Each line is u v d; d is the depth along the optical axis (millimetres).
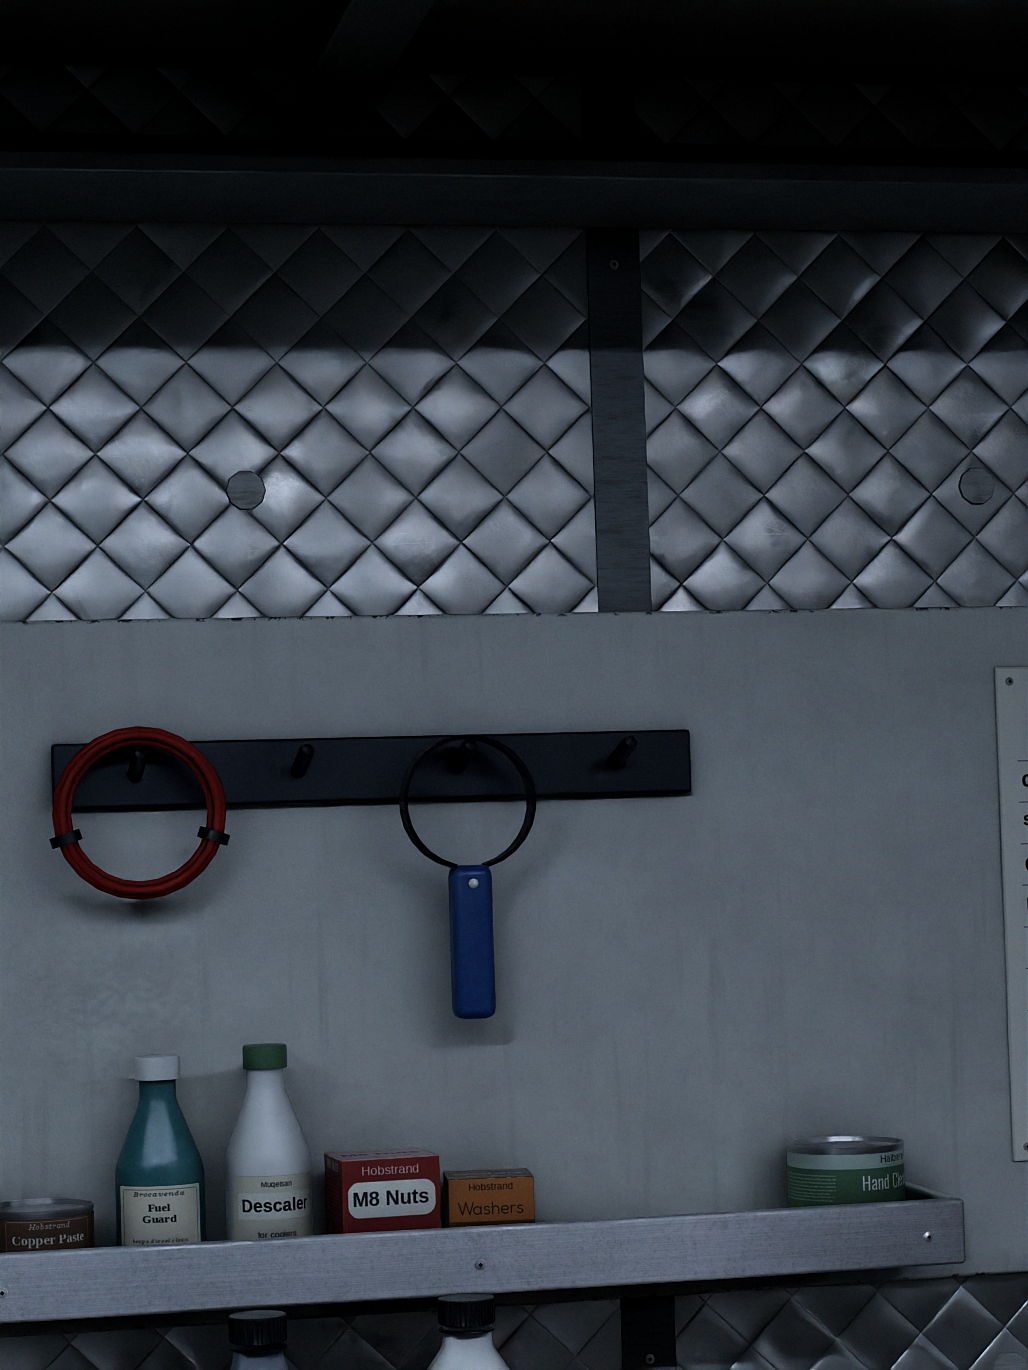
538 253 2367
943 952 2386
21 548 2270
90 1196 2237
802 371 2406
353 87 2201
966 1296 2390
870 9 2235
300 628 2294
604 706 2340
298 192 2214
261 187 2193
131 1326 2238
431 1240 2156
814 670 2377
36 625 2253
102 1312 2105
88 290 2292
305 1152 2197
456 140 2199
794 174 2230
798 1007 2359
